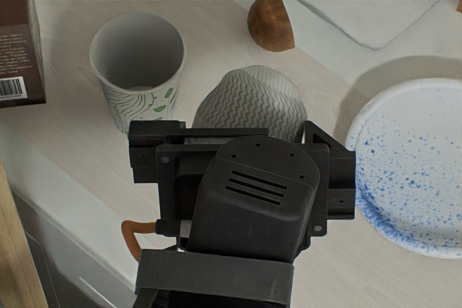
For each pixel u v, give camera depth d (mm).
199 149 739
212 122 795
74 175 1062
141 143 761
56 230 1078
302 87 1108
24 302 856
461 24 1144
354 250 1039
